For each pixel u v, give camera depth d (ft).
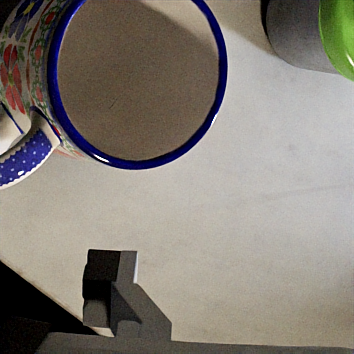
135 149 1.123
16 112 1.100
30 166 0.960
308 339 1.557
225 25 1.426
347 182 1.575
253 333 1.492
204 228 1.428
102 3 1.272
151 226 1.380
